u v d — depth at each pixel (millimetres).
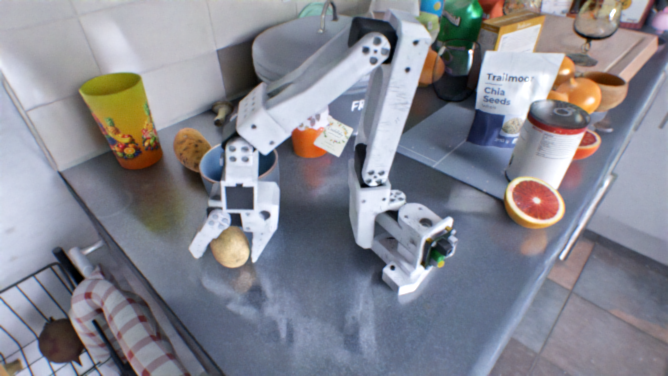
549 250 437
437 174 549
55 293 653
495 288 396
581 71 762
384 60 282
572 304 1407
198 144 534
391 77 279
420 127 648
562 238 454
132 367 441
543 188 464
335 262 425
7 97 482
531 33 718
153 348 426
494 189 519
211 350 345
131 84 544
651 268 1532
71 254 544
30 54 475
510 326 366
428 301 385
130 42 558
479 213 485
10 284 589
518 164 504
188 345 470
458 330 360
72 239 634
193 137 542
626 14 1083
